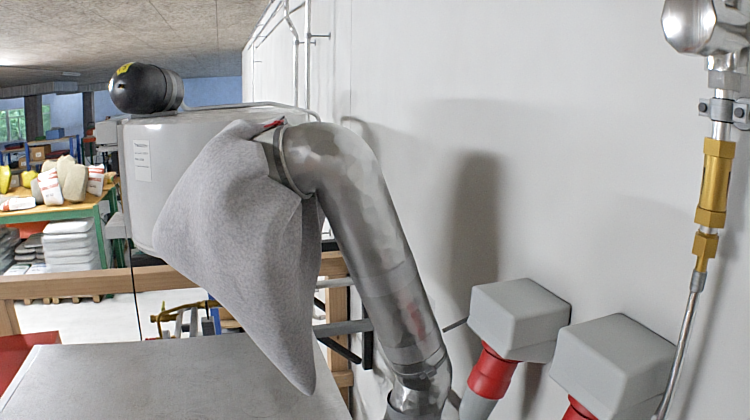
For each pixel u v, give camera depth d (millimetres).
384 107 1299
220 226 601
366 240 673
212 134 1138
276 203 619
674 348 435
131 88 1163
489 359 656
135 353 940
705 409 397
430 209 1061
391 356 765
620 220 528
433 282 1071
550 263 667
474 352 902
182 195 678
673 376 393
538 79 657
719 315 388
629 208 512
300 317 696
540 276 692
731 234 374
